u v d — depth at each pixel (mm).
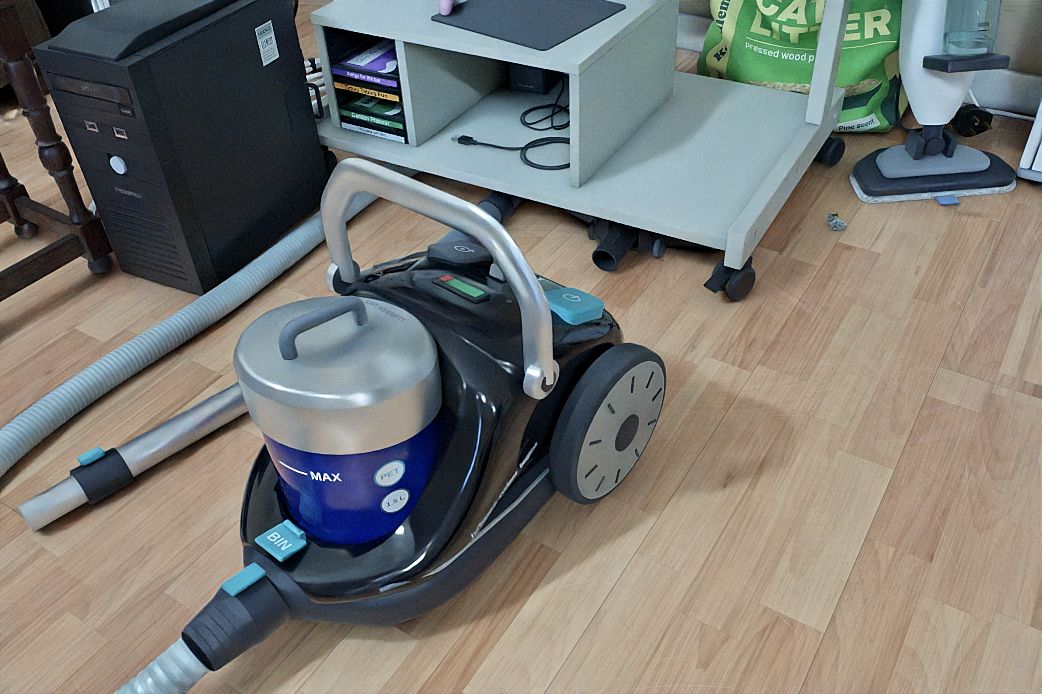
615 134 1328
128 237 1261
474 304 850
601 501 967
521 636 847
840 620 846
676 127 1401
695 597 872
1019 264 1260
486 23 1265
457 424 797
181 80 1126
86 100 1119
